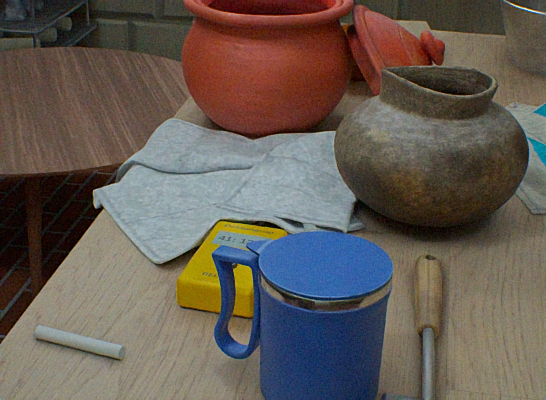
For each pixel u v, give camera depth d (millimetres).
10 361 684
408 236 874
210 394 656
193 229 870
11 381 662
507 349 714
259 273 613
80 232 2714
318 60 1018
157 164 979
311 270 606
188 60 1051
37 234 2168
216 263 651
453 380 677
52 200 2895
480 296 782
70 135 2172
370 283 594
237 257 642
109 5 3331
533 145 1017
